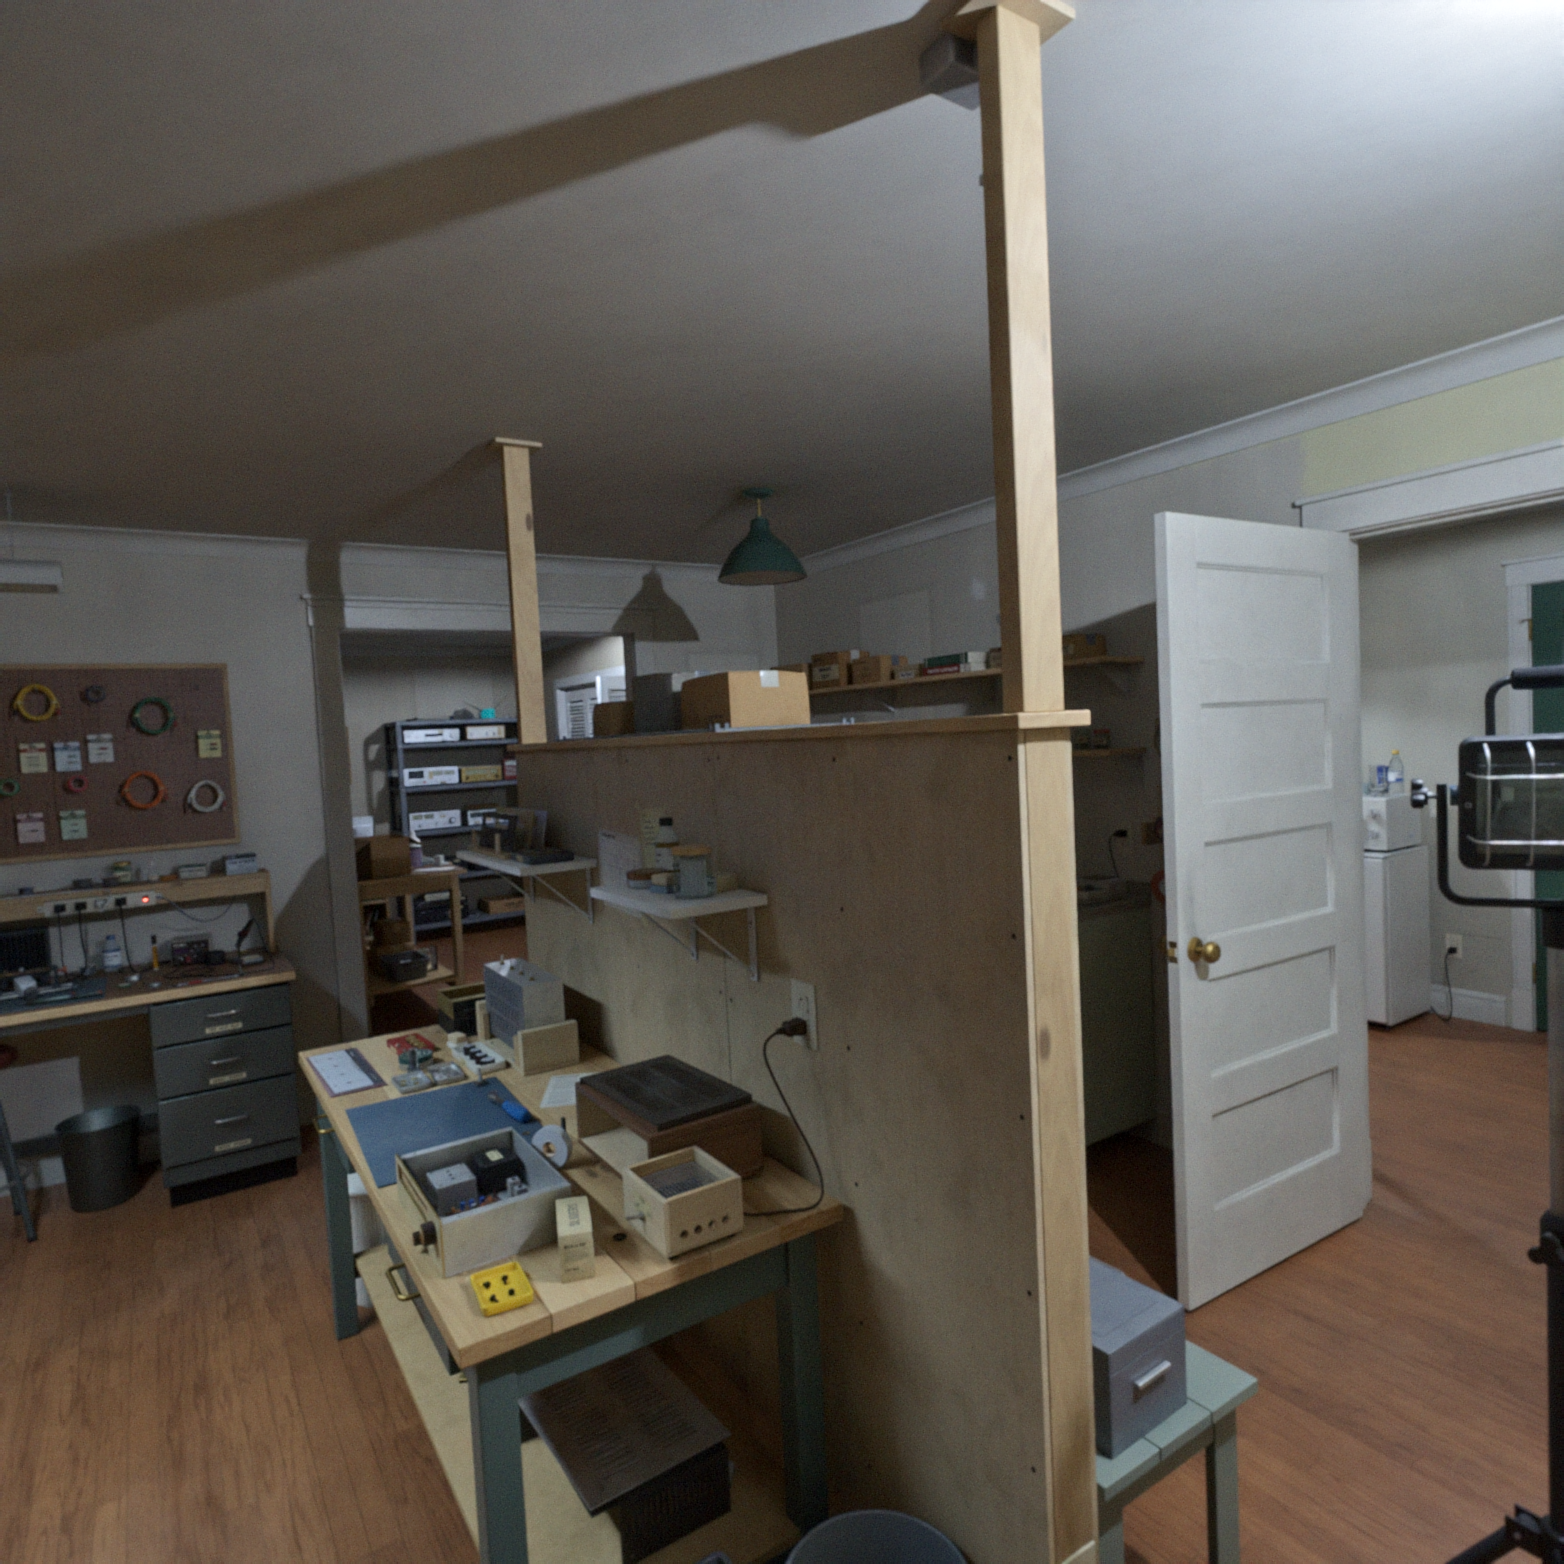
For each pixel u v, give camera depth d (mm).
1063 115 1453
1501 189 1726
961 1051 1373
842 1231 1652
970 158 1551
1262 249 1906
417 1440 2182
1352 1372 2250
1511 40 1336
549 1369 1391
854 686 4431
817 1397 1639
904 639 4484
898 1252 1526
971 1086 1360
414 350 2182
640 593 4921
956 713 4233
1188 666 2446
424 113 1375
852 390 2580
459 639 7868
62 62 1240
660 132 1445
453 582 4414
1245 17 1266
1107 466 3439
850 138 1483
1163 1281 2651
